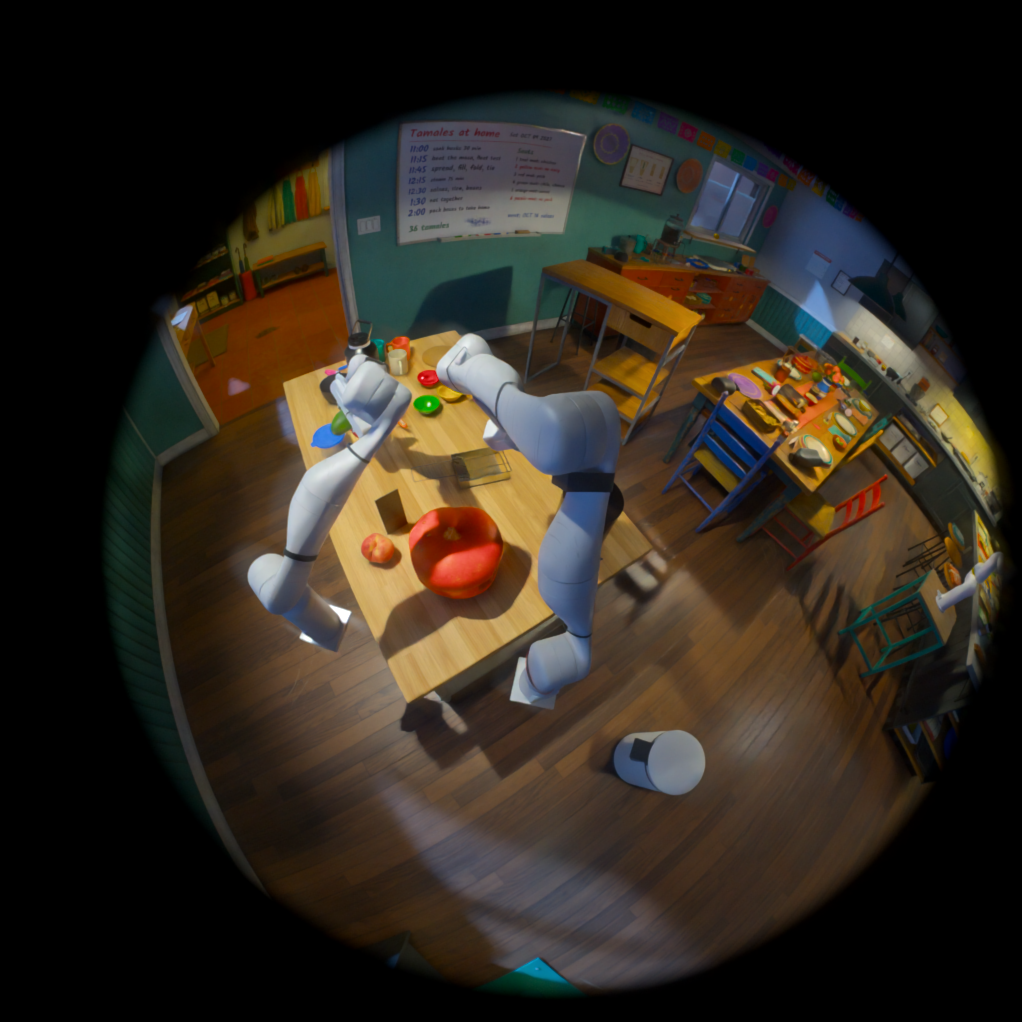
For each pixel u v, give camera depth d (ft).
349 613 2.887
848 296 11.192
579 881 4.126
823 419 7.334
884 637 7.412
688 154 7.335
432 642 2.968
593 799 4.829
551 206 7.518
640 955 3.446
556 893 3.983
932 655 6.251
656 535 7.588
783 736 5.748
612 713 5.573
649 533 7.580
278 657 4.941
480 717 5.197
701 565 7.410
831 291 11.741
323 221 10.268
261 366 8.320
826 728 5.927
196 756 3.629
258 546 5.782
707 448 7.129
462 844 4.182
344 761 4.433
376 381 1.694
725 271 11.661
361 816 4.079
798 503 6.897
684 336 7.169
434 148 4.763
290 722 4.500
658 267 9.548
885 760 5.630
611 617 6.446
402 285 7.377
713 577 7.311
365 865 3.694
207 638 4.713
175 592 4.882
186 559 5.255
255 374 8.114
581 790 4.877
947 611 5.010
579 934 3.631
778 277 13.479
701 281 12.630
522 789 4.756
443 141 4.697
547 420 1.165
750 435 5.653
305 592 2.259
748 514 8.503
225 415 7.192
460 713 5.171
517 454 4.230
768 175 8.496
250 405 7.491
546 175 6.607
